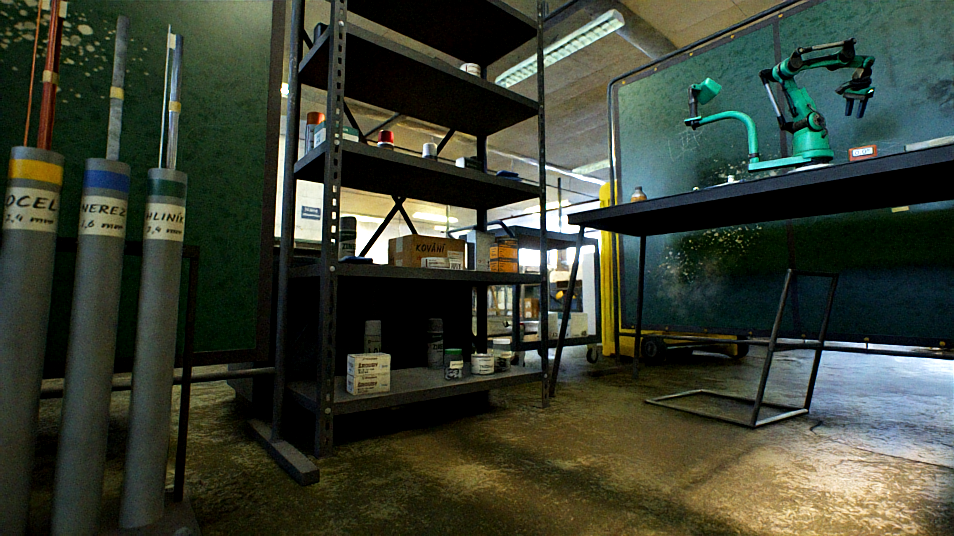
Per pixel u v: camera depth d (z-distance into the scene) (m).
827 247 1.812
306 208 6.598
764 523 0.807
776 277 1.945
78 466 0.686
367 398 1.223
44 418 1.522
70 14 0.978
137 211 1.026
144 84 1.053
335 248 1.193
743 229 2.061
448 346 2.030
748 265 2.035
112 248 0.734
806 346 1.492
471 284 1.844
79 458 0.687
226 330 1.124
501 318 6.034
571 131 7.090
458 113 1.821
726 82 2.162
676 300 2.288
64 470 0.680
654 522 0.807
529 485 0.968
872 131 1.728
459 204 1.933
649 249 2.424
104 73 1.008
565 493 0.928
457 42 1.916
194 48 1.126
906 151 1.096
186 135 1.100
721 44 2.191
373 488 0.952
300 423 1.451
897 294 1.643
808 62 1.438
